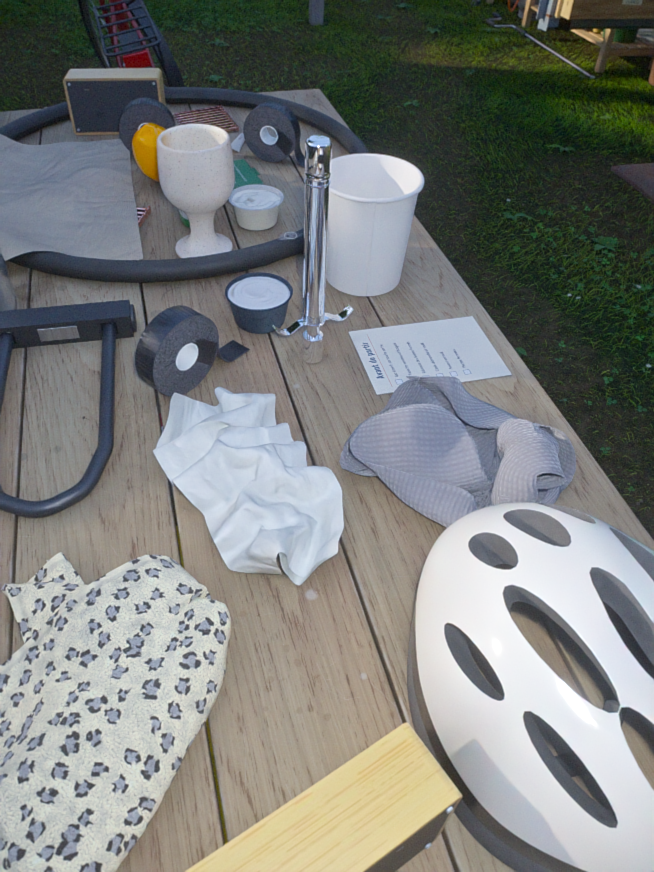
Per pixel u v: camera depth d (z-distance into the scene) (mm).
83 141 1091
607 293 2218
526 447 528
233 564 522
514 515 434
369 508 579
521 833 362
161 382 633
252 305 723
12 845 366
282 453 572
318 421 651
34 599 482
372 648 488
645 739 447
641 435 1753
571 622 361
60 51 3817
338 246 763
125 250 840
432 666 413
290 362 712
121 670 429
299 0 4771
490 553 430
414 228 920
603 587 386
